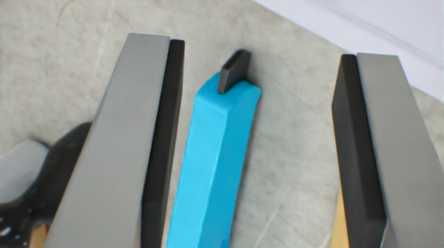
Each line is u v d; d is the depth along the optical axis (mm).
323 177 413
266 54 397
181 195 430
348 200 90
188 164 418
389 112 93
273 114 413
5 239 433
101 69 477
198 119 401
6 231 435
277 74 399
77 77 494
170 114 90
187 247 444
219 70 421
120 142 85
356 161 87
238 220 468
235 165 429
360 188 84
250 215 460
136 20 440
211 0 401
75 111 511
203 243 444
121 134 86
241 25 398
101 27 459
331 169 407
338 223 417
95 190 78
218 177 416
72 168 473
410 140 89
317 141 404
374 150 88
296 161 419
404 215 79
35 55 508
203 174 414
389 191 82
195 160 414
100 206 76
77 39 477
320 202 423
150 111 90
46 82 515
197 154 411
